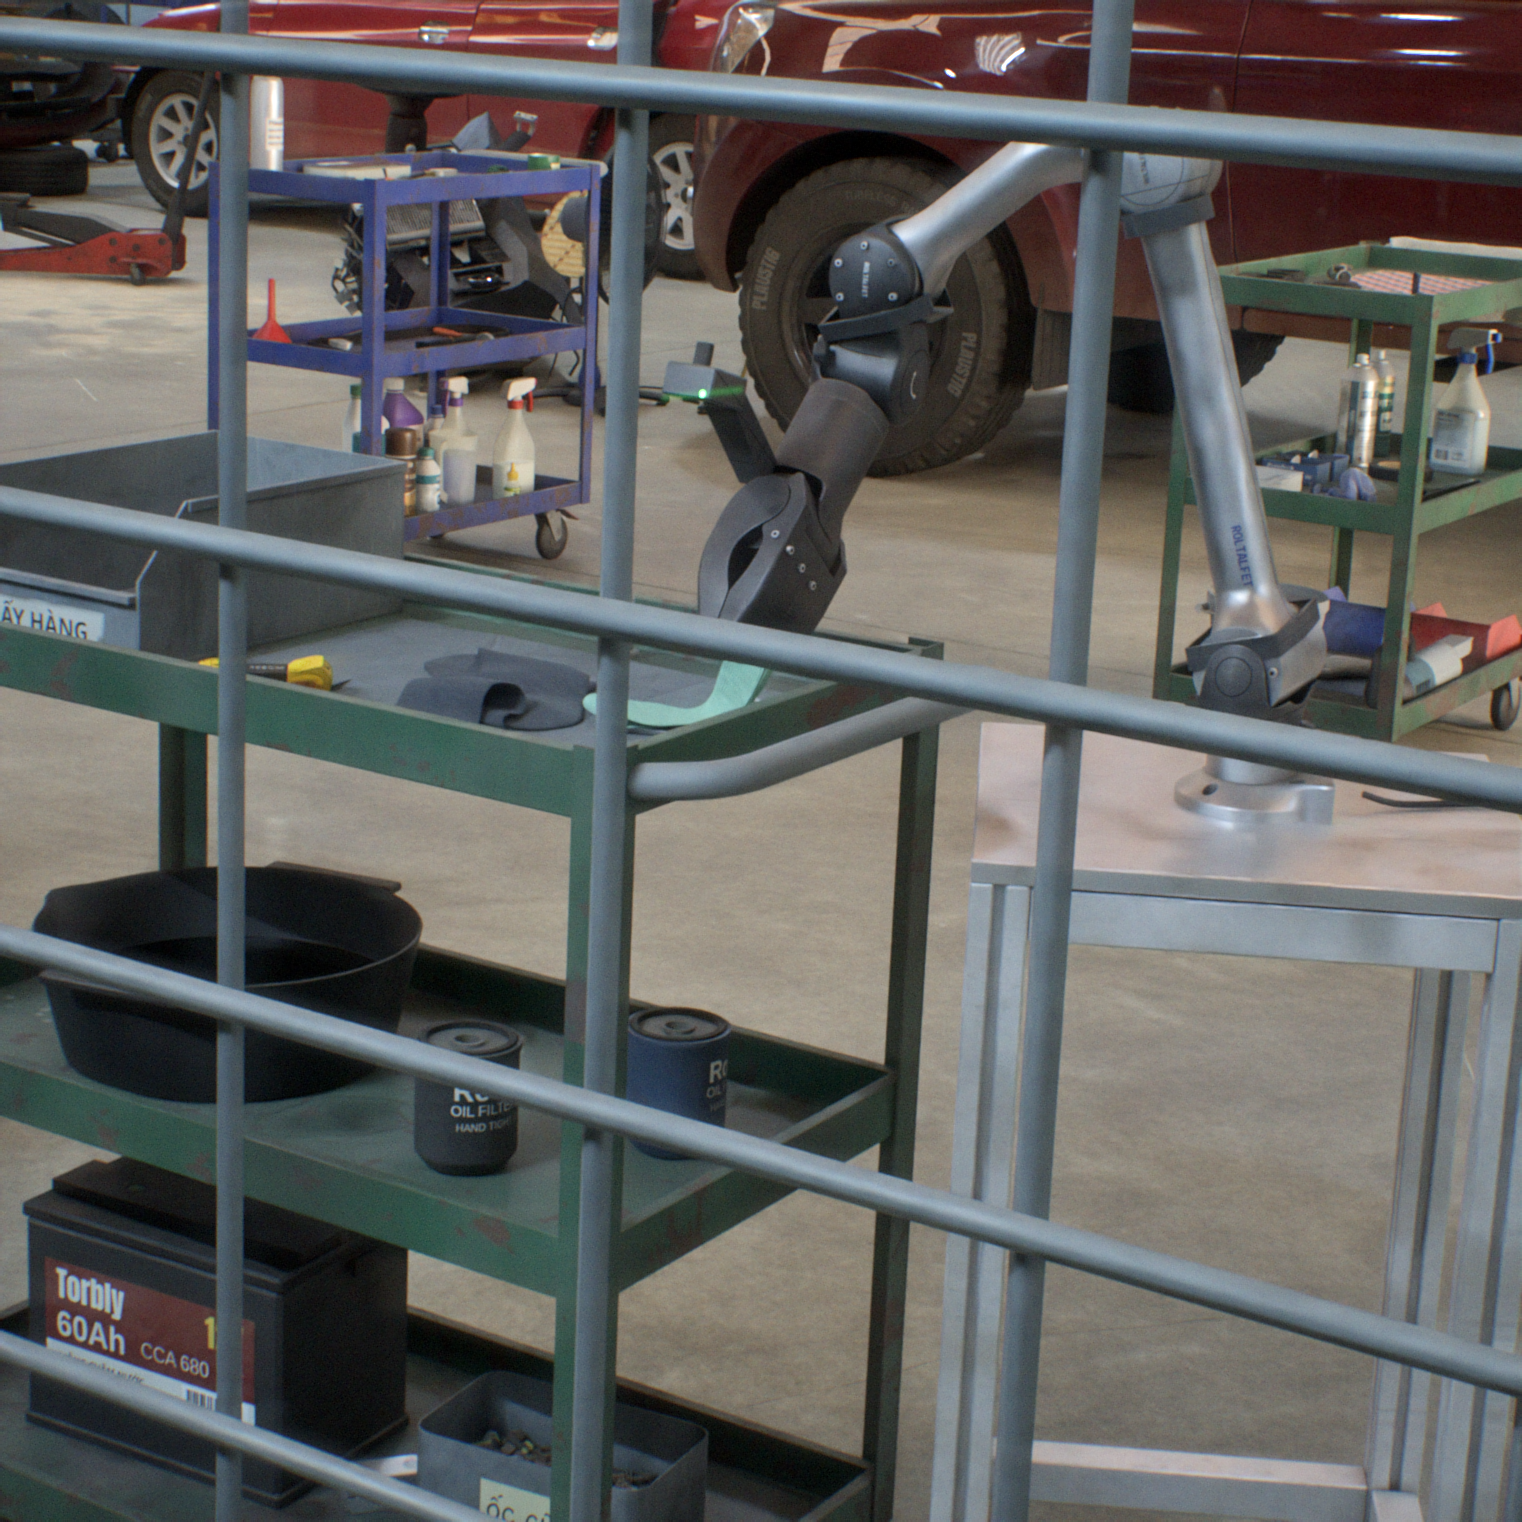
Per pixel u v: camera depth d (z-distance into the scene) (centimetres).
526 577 248.1
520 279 877.0
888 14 759.6
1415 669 511.4
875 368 226.8
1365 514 492.4
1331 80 697.2
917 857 232.3
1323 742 26.1
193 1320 243.3
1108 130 26.0
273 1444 34.2
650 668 236.5
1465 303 493.0
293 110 1277.2
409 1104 237.3
